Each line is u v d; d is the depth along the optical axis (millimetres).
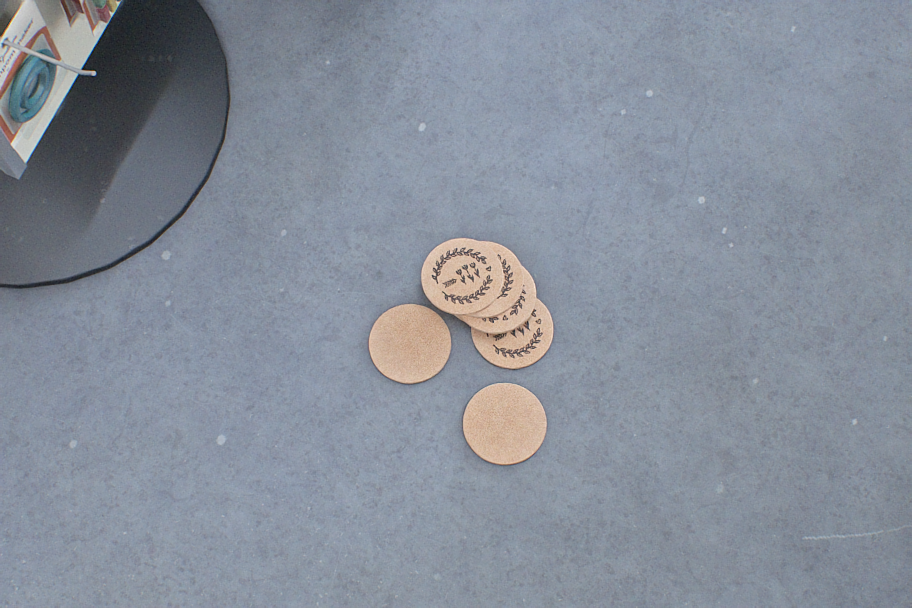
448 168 1789
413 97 1817
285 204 1772
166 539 1649
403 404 1699
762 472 1680
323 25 1846
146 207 1751
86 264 1732
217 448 1681
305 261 1751
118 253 1737
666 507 1667
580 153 1797
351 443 1685
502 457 1677
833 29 1853
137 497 1663
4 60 1275
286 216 1768
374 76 1825
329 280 1744
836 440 1693
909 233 1771
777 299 1744
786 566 1648
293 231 1762
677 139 1805
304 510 1661
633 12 1857
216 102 1797
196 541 1649
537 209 1774
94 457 1676
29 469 1671
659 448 1687
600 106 1817
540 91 1822
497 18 1852
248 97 1815
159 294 1736
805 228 1771
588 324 1731
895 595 1640
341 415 1694
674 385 1710
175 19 1826
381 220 1768
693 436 1692
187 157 1772
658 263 1755
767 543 1656
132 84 1787
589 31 1848
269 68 1827
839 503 1671
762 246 1764
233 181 1781
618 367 1716
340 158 1791
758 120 1814
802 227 1772
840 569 1648
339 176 1784
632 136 1805
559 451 1685
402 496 1667
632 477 1677
